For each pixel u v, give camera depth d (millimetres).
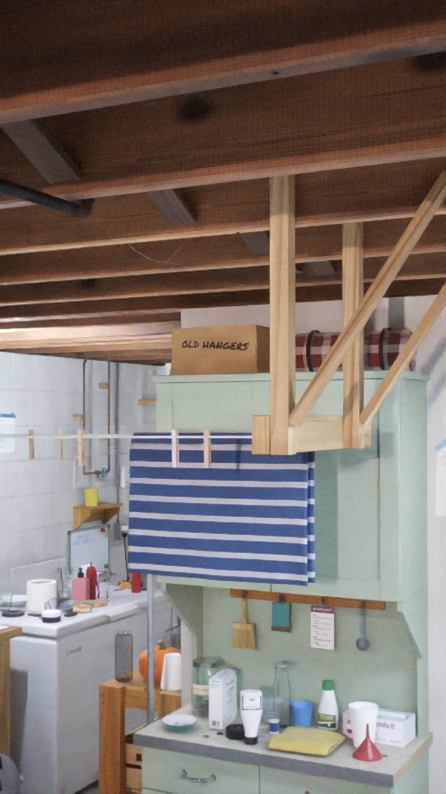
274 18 1074
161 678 3557
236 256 2447
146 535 2639
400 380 2799
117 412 6619
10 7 1233
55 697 4747
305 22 1058
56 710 4748
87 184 1666
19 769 4823
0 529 5563
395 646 3052
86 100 1185
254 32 1085
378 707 3072
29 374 5810
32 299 3220
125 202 2112
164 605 5666
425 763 2979
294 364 1926
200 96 1575
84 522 6257
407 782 2811
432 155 1430
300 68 1077
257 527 2503
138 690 3526
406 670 3035
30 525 5802
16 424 5701
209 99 1568
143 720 5448
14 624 4855
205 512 2566
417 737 2961
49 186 1701
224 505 2543
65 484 6115
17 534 5695
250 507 2511
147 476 2641
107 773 3531
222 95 1558
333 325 3178
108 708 3534
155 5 1141
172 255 2527
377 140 1445
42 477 5910
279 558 2472
